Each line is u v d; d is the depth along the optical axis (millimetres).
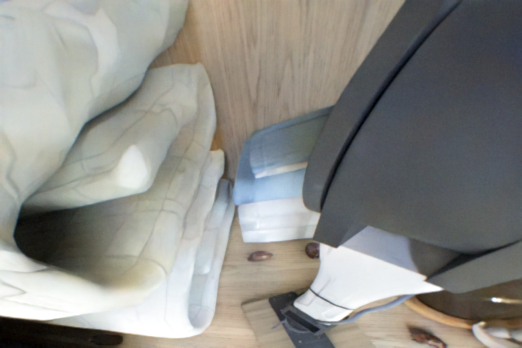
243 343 414
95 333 566
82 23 121
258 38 315
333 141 52
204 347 438
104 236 239
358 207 62
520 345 284
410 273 75
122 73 168
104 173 187
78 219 303
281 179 333
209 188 389
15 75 94
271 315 411
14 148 88
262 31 308
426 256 74
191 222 339
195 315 409
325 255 104
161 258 218
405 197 50
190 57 345
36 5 117
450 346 308
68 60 110
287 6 283
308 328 302
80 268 207
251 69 352
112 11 141
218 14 296
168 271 221
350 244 87
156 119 215
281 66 344
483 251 51
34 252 285
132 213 259
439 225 51
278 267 480
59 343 592
